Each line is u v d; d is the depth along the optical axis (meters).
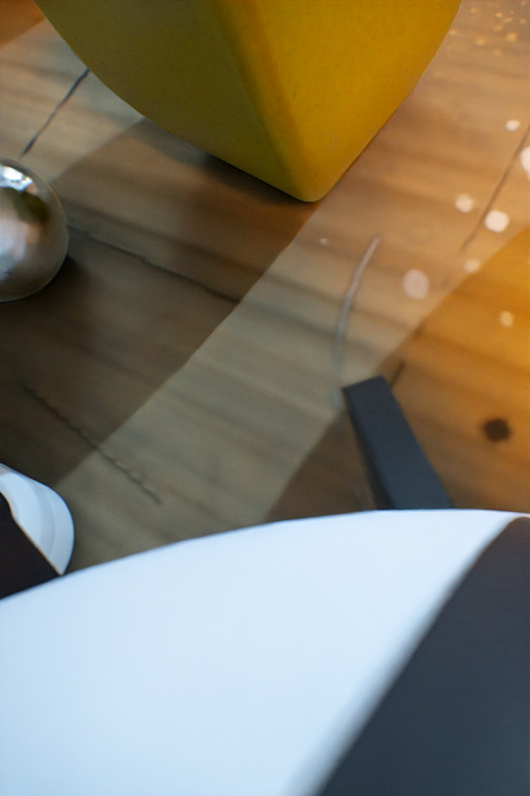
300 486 0.169
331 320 0.183
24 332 0.211
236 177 0.208
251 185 0.206
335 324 0.182
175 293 0.200
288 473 0.171
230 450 0.178
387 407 0.058
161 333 0.196
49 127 0.239
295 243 0.194
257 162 0.163
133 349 0.197
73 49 0.173
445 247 0.181
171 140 0.221
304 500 0.168
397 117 0.199
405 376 0.171
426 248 0.182
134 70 0.159
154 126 0.225
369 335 0.178
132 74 0.162
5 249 0.182
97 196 0.222
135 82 0.166
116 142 0.228
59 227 0.194
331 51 0.135
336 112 0.151
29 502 0.161
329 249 0.190
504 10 0.202
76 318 0.207
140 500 0.180
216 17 0.113
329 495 0.166
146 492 0.180
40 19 0.262
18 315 0.214
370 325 0.179
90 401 0.195
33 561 0.068
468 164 0.187
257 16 0.112
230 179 0.209
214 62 0.128
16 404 0.202
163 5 0.121
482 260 0.176
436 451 0.163
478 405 0.164
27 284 0.194
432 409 0.167
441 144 0.192
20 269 0.188
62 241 0.197
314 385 0.177
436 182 0.188
